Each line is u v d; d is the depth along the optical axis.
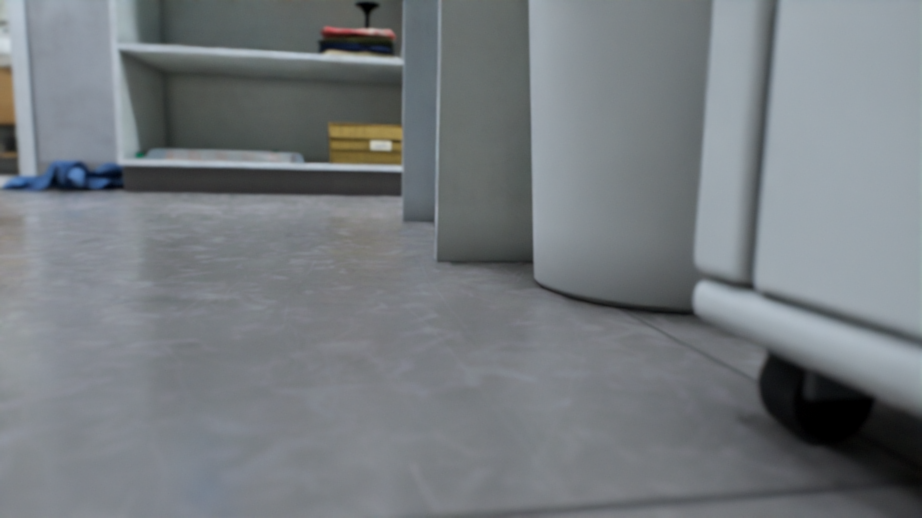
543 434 0.200
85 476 0.166
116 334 0.307
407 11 1.008
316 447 0.187
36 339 0.295
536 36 0.433
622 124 0.375
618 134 0.377
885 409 0.229
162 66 2.201
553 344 0.307
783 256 0.178
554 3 0.404
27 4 2.247
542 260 0.452
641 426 0.208
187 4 2.321
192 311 0.360
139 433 0.194
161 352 0.279
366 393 0.233
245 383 0.241
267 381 0.244
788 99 0.176
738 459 0.185
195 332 0.314
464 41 0.561
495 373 0.260
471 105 0.571
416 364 0.270
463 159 0.577
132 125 2.014
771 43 0.188
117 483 0.163
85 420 0.203
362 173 2.112
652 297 0.384
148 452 0.181
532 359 0.281
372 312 0.368
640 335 0.328
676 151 0.364
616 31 0.368
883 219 0.144
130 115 1.997
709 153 0.214
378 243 0.723
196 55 1.970
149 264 0.529
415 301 0.402
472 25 0.560
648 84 0.363
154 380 0.242
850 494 0.166
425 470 0.174
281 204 1.488
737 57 0.198
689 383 0.253
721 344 0.314
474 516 0.151
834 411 0.196
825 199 0.162
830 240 0.160
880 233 0.145
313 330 0.323
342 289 0.437
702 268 0.220
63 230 0.787
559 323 0.351
